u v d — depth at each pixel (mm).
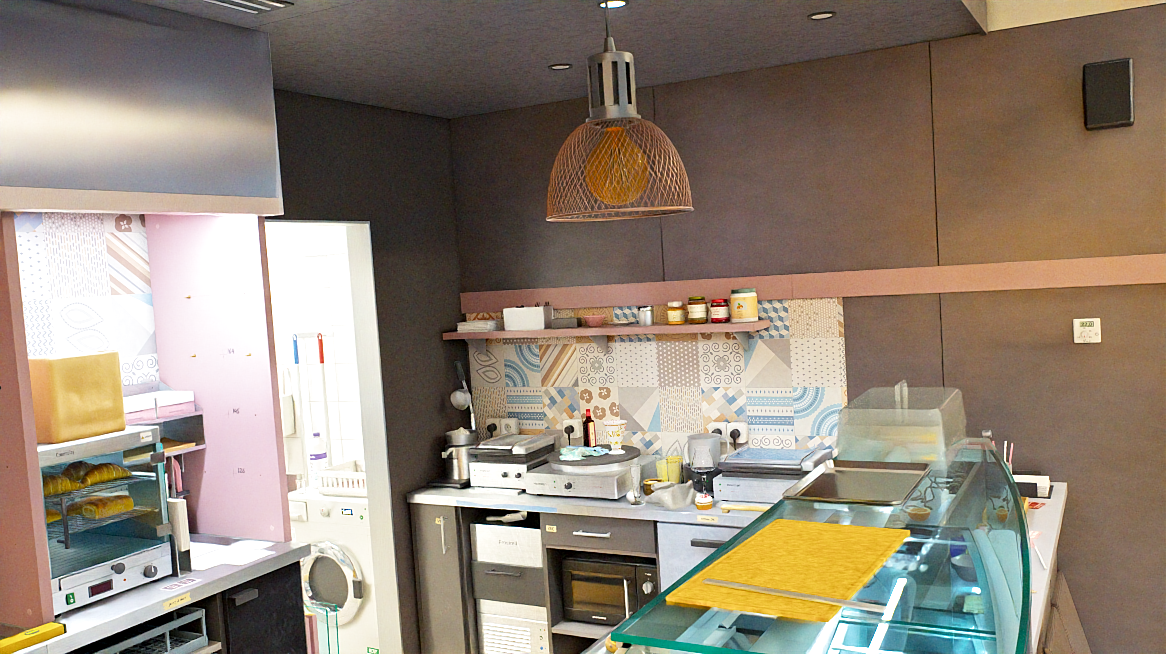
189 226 3122
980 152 3611
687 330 4003
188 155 2673
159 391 3214
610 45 1411
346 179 4082
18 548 2379
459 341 4748
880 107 3767
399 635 4304
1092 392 3503
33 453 2348
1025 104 3526
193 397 3159
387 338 4283
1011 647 1513
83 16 2405
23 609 2391
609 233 4369
